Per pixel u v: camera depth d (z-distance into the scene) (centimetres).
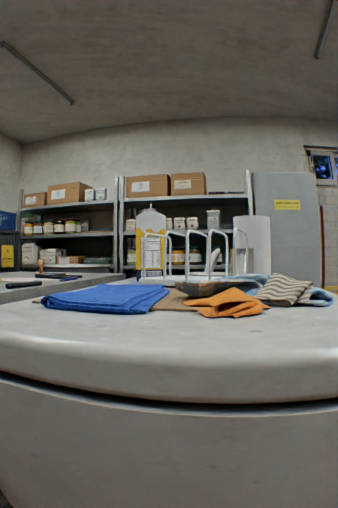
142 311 38.1
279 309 39.1
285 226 250.1
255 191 255.7
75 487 24.3
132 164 321.8
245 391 20.7
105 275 122.8
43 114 274.6
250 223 92.9
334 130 272.4
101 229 328.6
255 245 92.5
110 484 23.2
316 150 284.0
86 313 38.4
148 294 48.4
